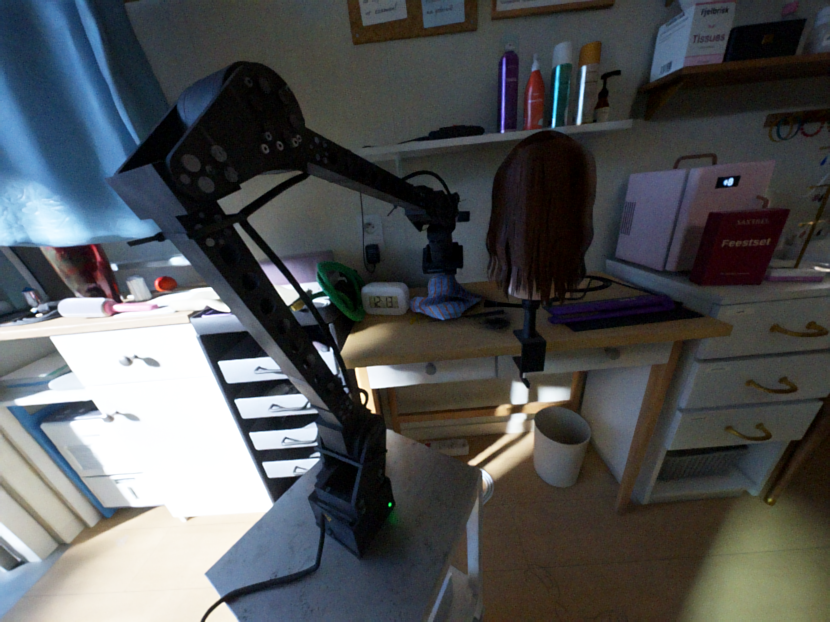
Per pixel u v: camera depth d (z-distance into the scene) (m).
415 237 0.965
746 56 0.676
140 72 0.567
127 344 0.737
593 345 0.588
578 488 1.041
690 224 0.703
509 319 0.701
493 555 0.875
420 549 0.401
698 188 0.670
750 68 0.675
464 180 0.896
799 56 0.659
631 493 0.896
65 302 0.714
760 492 0.964
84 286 0.768
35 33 0.526
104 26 0.512
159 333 0.725
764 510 0.913
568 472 1.005
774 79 0.785
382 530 0.429
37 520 0.970
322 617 0.343
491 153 0.867
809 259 0.784
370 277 1.019
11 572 0.948
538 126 0.747
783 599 0.721
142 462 0.909
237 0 0.724
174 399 0.810
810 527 0.857
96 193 0.617
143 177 0.170
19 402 0.835
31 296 0.833
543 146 0.415
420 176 0.890
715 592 0.747
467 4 0.722
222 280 0.221
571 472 1.007
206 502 0.989
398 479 0.504
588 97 0.718
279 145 0.220
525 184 0.424
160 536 1.022
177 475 0.934
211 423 0.846
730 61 0.680
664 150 0.866
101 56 0.498
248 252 0.233
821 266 0.703
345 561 0.396
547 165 0.401
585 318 0.635
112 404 0.815
